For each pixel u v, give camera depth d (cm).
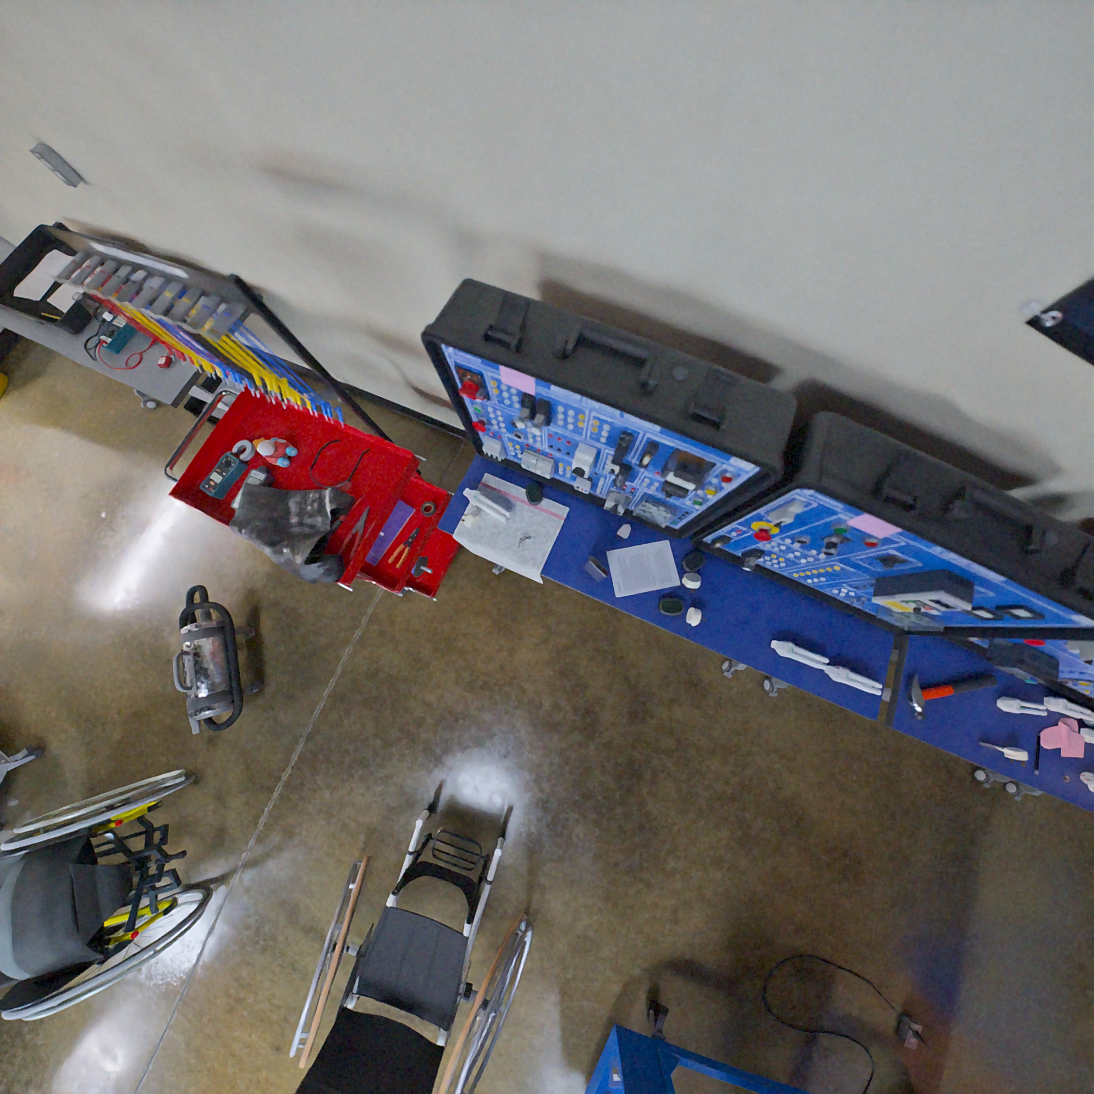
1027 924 132.9
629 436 62.9
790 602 96.2
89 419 194.1
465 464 186.9
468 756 152.9
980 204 36.3
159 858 114.5
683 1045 125.0
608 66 40.1
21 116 82.1
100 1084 115.5
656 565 98.4
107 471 185.5
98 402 197.1
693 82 38.5
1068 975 126.8
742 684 160.9
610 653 164.1
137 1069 117.3
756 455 51.8
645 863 142.9
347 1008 98.0
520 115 48.9
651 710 158.1
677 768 152.2
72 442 190.3
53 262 126.9
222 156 74.7
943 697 89.7
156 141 76.1
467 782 150.3
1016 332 45.8
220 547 175.0
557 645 164.9
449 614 167.9
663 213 54.3
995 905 135.6
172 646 162.5
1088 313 38.8
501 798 148.9
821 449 53.0
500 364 56.4
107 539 175.5
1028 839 142.2
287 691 158.5
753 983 130.7
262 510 92.0
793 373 71.3
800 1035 125.0
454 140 55.7
